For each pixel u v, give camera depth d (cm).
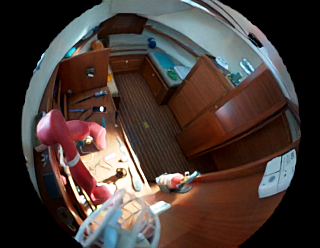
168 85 186.9
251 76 77.0
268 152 115.2
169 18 139.0
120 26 173.0
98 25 136.6
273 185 12.6
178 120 219.6
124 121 190.6
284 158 15.3
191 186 57.3
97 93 101.9
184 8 101.3
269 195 13.0
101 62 81.1
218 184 41.2
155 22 182.7
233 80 133.8
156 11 120.9
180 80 195.5
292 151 12.8
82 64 70.0
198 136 166.1
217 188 38.3
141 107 214.1
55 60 42.1
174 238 19.7
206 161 219.9
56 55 39.6
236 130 111.1
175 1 78.8
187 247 14.0
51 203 22.4
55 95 61.0
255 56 94.8
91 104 98.2
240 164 167.6
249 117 94.1
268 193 13.5
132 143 181.0
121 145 94.8
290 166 10.3
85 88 96.9
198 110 172.3
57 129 21.5
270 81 59.8
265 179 17.1
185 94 184.9
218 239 12.2
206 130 150.3
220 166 209.0
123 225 36.4
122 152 93.2
